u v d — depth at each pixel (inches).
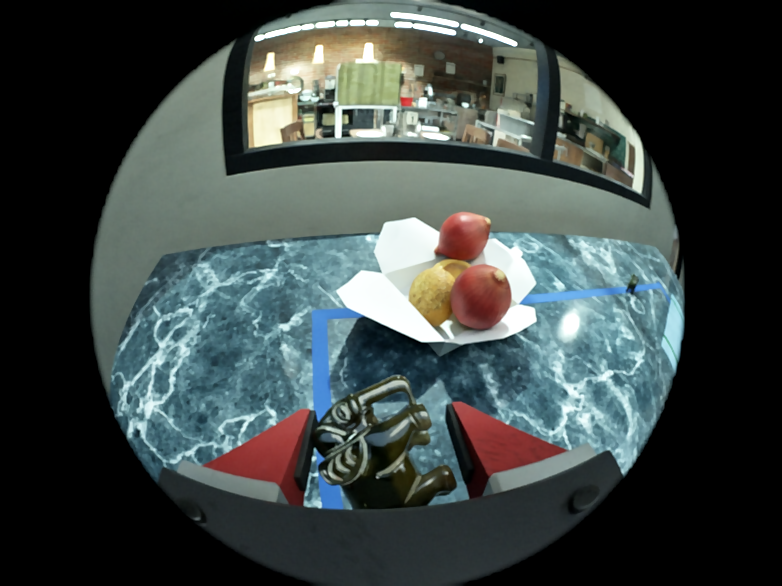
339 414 3.49
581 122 125.36
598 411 11.06
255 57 155.53
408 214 25.79
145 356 11.97
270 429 3.23
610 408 11.05
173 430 9.26
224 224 22.51
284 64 171.05
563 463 2.04
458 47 181.55
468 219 15.77
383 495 2.90
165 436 8.85
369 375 12.94
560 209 28.15
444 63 194.18
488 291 11.52
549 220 28.90
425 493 2.93
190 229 21.78
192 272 17.99
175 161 17.32
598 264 22.02
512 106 193.55
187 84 12.39
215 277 17.65
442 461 9.91
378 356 13.78
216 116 16.24
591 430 10.29
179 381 11.36
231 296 16.33
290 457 2.69
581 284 19.30
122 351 11.69
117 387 9.57
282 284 17.42
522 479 2.01
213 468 2.24
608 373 12.86
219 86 14.43
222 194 20.76
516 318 13.40
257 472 2.35
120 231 18.63
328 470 3.03
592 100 102.34
